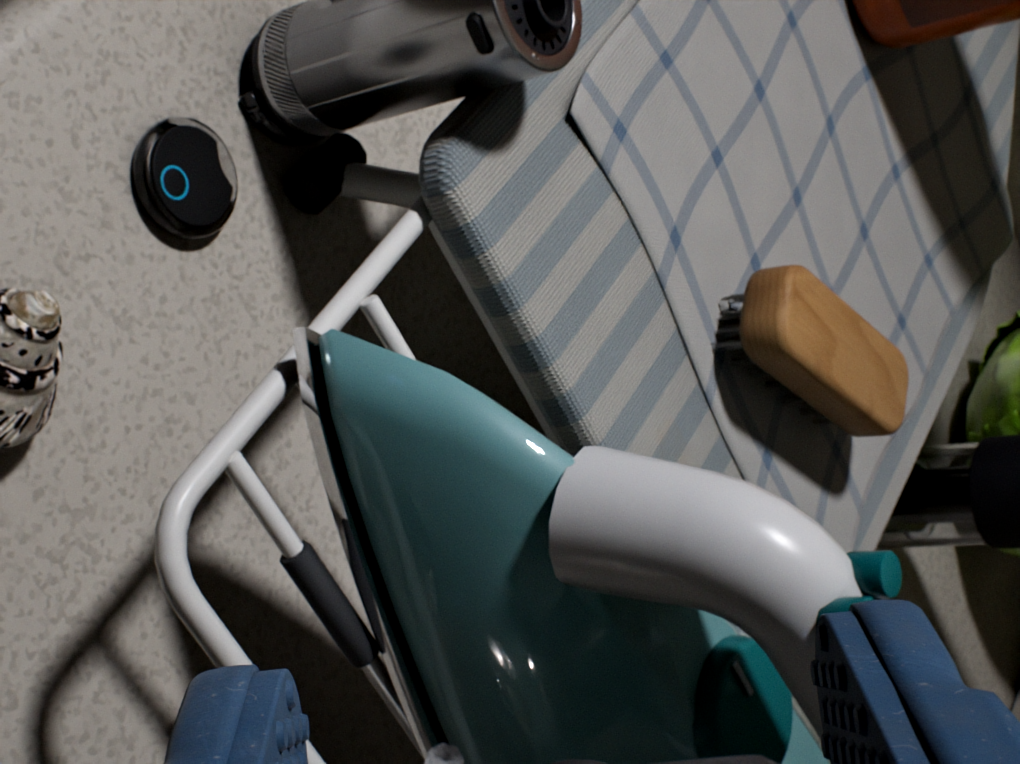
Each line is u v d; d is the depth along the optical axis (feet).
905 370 2.010
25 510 1.458
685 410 1.826
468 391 1.328
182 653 1.581
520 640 1.368
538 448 1.326
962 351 2.427
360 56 1.583
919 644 0.502
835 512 2.071
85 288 1.530
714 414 1.867
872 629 0.514
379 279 1.526
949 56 2.475
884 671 0.491
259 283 1.702
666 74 1.853
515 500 1.334
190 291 1.629
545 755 1.408
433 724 1.460
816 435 2.052
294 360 1.422
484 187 1.583
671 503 1.272
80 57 1.550
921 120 2.382
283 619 1.686
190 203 1.604
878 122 2.271
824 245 2.114
